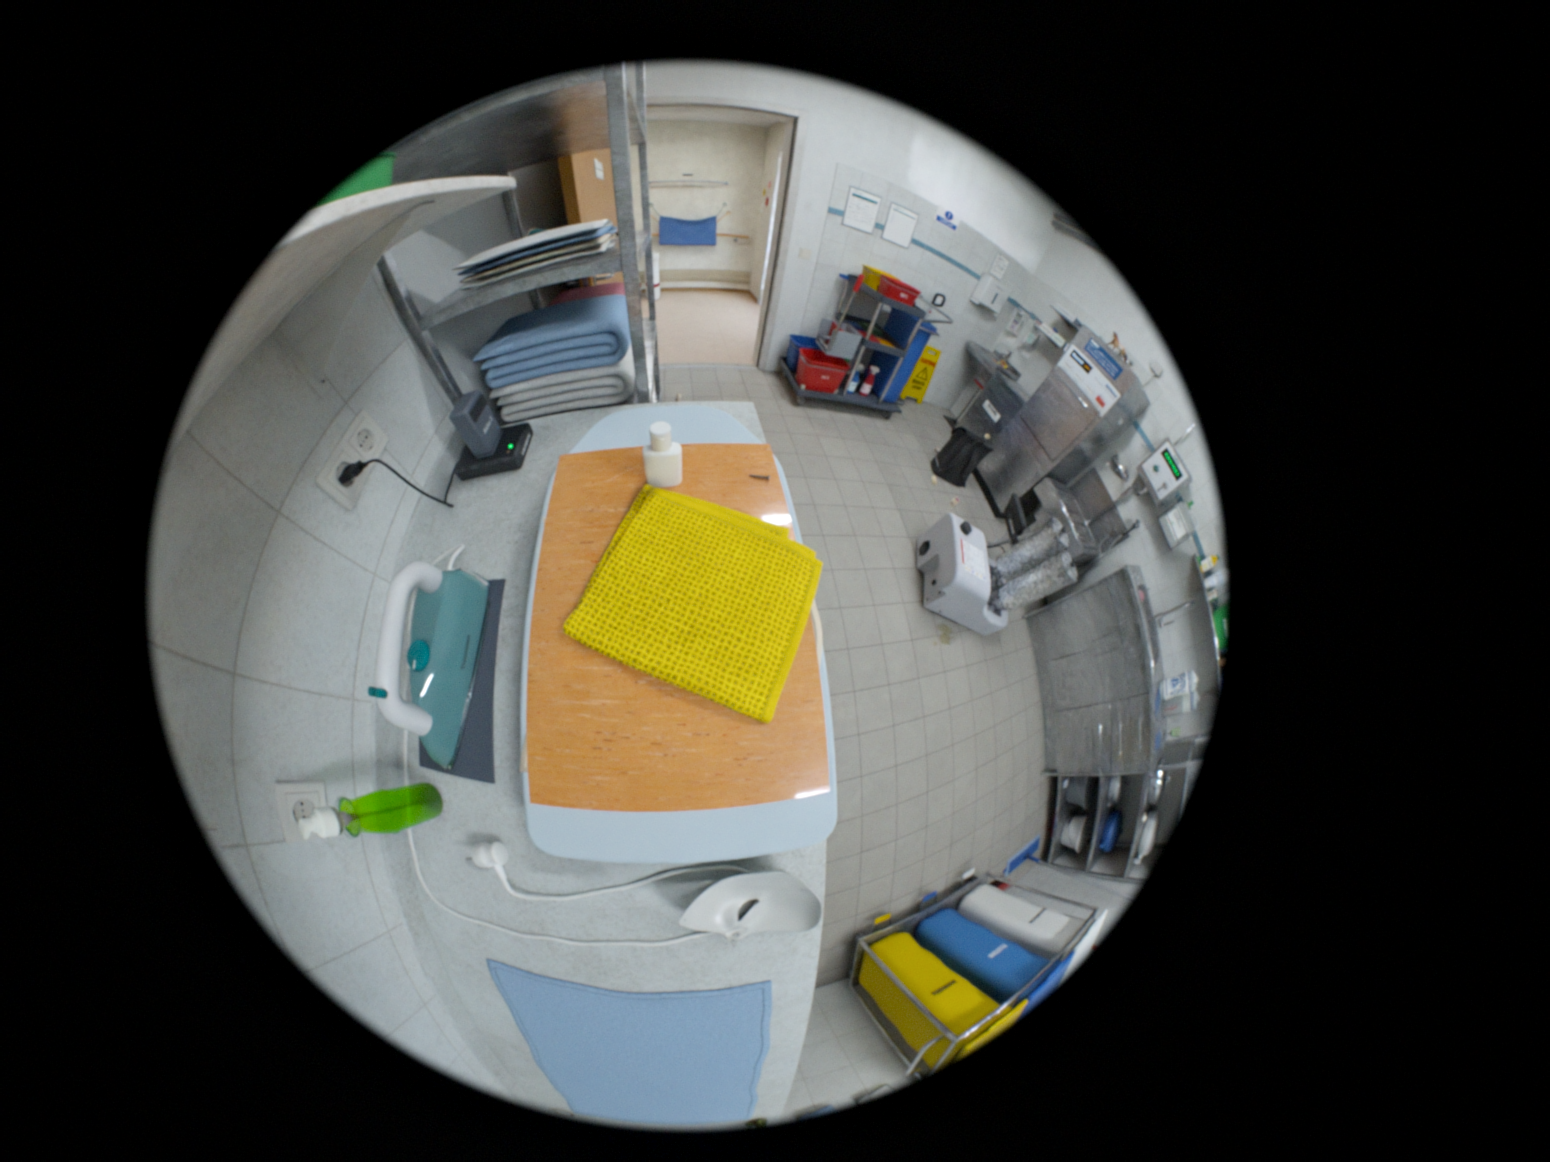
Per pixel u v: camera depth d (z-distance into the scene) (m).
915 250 0.826
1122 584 0.539
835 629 1.335
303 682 0.182
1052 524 0.766
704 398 1.903
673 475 0.348
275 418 0.104
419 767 0.314
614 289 0.634
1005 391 1.187
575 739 0.265
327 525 0.233
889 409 1.774
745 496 0.362
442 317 0.295
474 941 0.205
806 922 0.236
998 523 1.616
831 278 1.240
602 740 0.266
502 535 0.450
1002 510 1.509
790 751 0.263
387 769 0.286
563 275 0.298
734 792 0.250
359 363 0.210
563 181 0.316
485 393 0.605
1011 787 0.965
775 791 0.249
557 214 0.607
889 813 1.018
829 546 1.488
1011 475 1.354
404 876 0.220
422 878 0.238
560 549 0.336
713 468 0.378
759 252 2.223
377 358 0.242
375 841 0.210
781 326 1.684
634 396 0.653
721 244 2.282
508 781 0.322
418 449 0.408
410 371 0.329
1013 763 1.020
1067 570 0.669
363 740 0.265
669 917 0.259
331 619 0.244
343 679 0.253
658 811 0.243
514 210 0.346
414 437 0.390
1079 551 0.863
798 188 0.648
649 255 0.612
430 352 0.349
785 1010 0.169
